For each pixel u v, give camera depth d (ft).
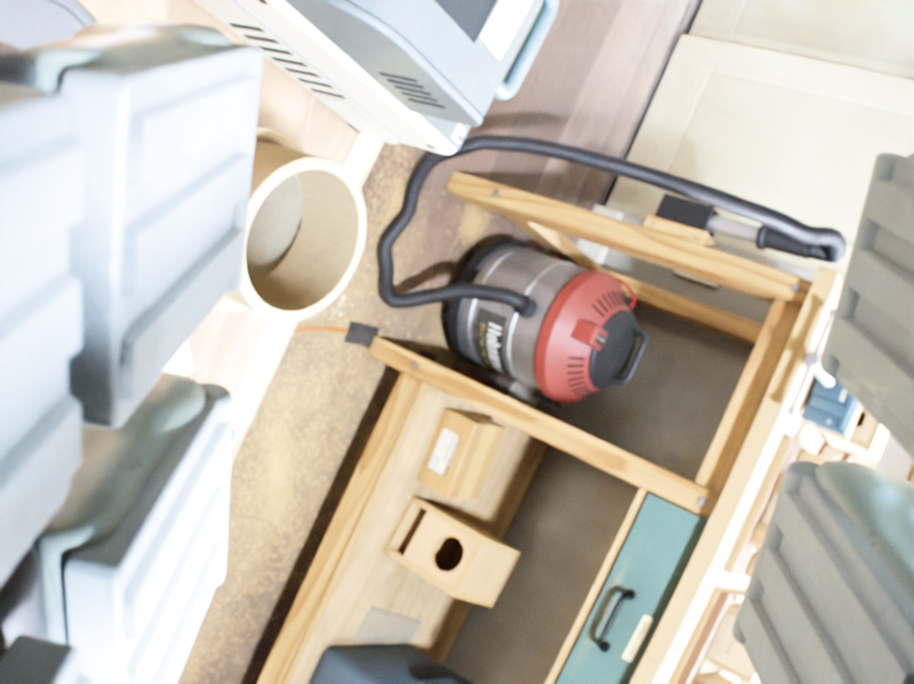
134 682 0.178
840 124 7.272
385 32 1.298
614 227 5.759
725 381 7.126
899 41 7.289
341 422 6.567
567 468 7.639
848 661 0.208
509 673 7.362
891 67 7.248
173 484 0.201
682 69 8.216
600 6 7.291
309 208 1.707
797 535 0.243
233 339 1.900
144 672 0.182
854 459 6.325
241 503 6.059
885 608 0.196
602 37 7.452
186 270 0.187
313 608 6.182
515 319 6.430
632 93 8.074
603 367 6.349
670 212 5.612
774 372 4.994
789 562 0.250
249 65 0.211
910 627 0.186
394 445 6.191
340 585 6.153
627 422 7.473
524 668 7.306
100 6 1.435
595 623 5.053
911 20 7.275
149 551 0.184
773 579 0.253
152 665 0.189
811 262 7.075
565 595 7.314
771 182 7.471
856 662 0.204
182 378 0.242
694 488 5.011
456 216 6.784
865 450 4.897
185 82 0.164
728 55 7.996
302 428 6.280
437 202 6.580
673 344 7.453
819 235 4.754
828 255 4.897
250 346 1.942
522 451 7.394
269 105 1.773
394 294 6.291
